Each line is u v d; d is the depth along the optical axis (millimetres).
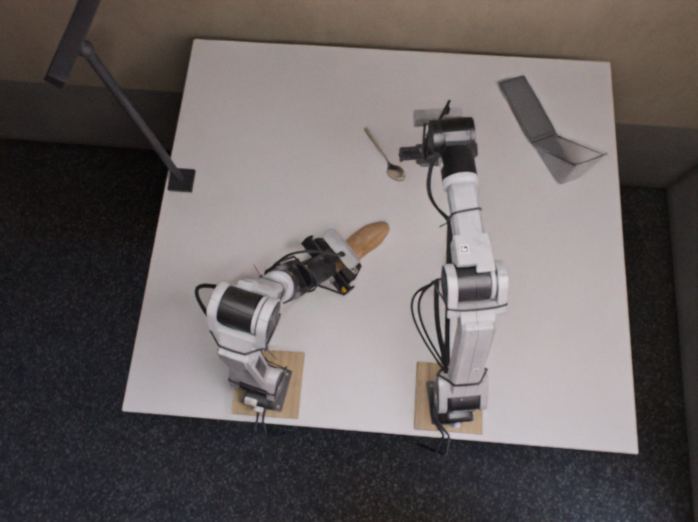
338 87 1364
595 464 1922
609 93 1346
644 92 1637
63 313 2112
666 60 1493
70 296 2132
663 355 2028
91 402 2012
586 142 1308
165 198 1283
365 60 1386
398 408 1135
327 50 1396
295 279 967
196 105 1355
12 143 2334
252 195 1282
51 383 2035
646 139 1887
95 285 2143
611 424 1119
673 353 2030
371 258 1232
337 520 1883
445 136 853
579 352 1163
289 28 1508
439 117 935
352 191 1280
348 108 1346
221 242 1249
